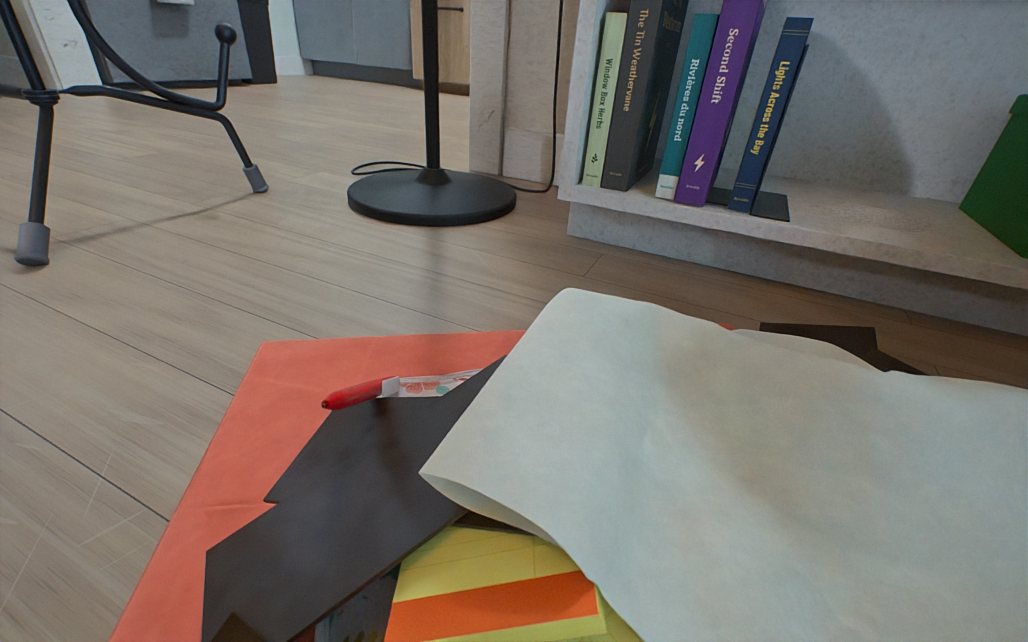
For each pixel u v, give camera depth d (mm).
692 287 527
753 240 548
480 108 869
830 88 618
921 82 578
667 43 531
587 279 529
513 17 786
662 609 169
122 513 245
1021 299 464
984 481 179
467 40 2048
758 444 209
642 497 193
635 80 499
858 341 329
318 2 2396
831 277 529
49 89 513
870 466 184
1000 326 481
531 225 675
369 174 865
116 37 1532
